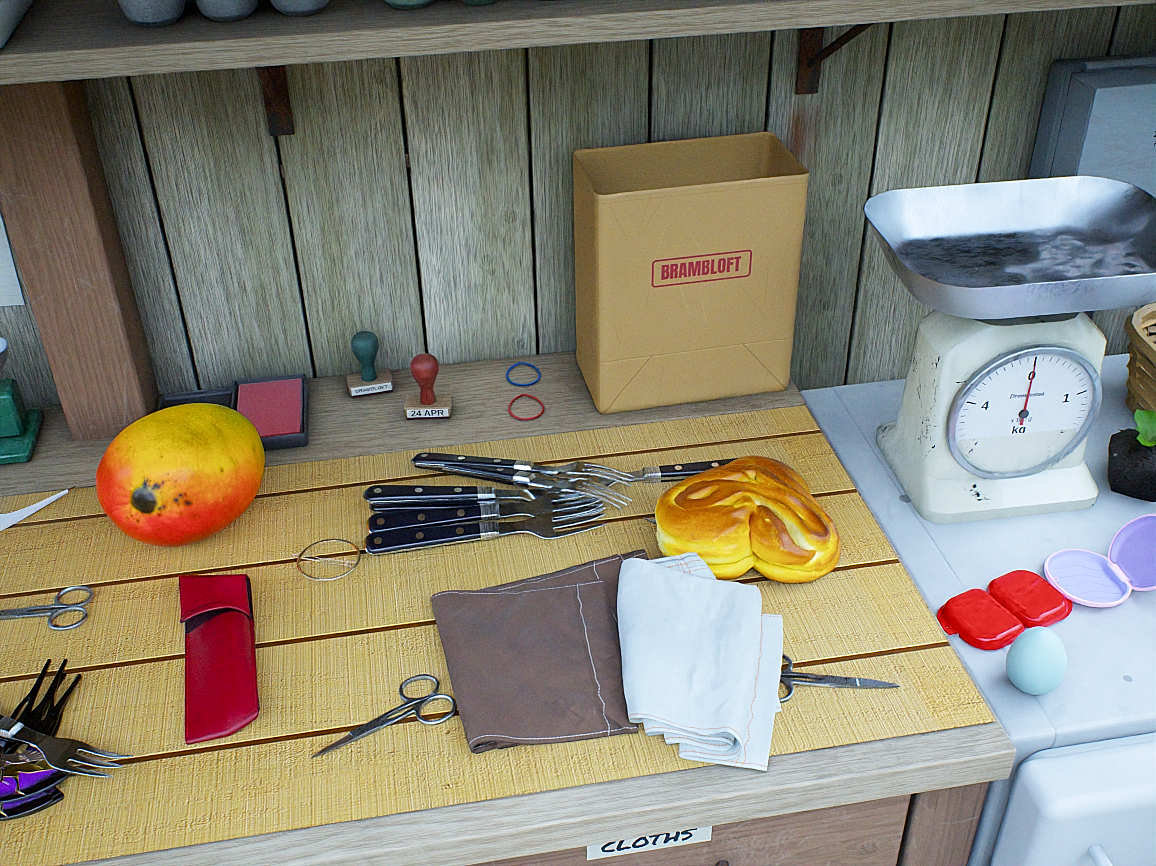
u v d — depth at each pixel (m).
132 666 0.931
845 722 0.874
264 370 1.261
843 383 1.403
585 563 1.011
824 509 1.075
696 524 0.981
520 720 0.868
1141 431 1.126
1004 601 1.009
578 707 0.879
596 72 1.146
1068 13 1.196
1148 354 1.175
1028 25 1.196
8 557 1.039
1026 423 1.086
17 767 0.840
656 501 1.088
